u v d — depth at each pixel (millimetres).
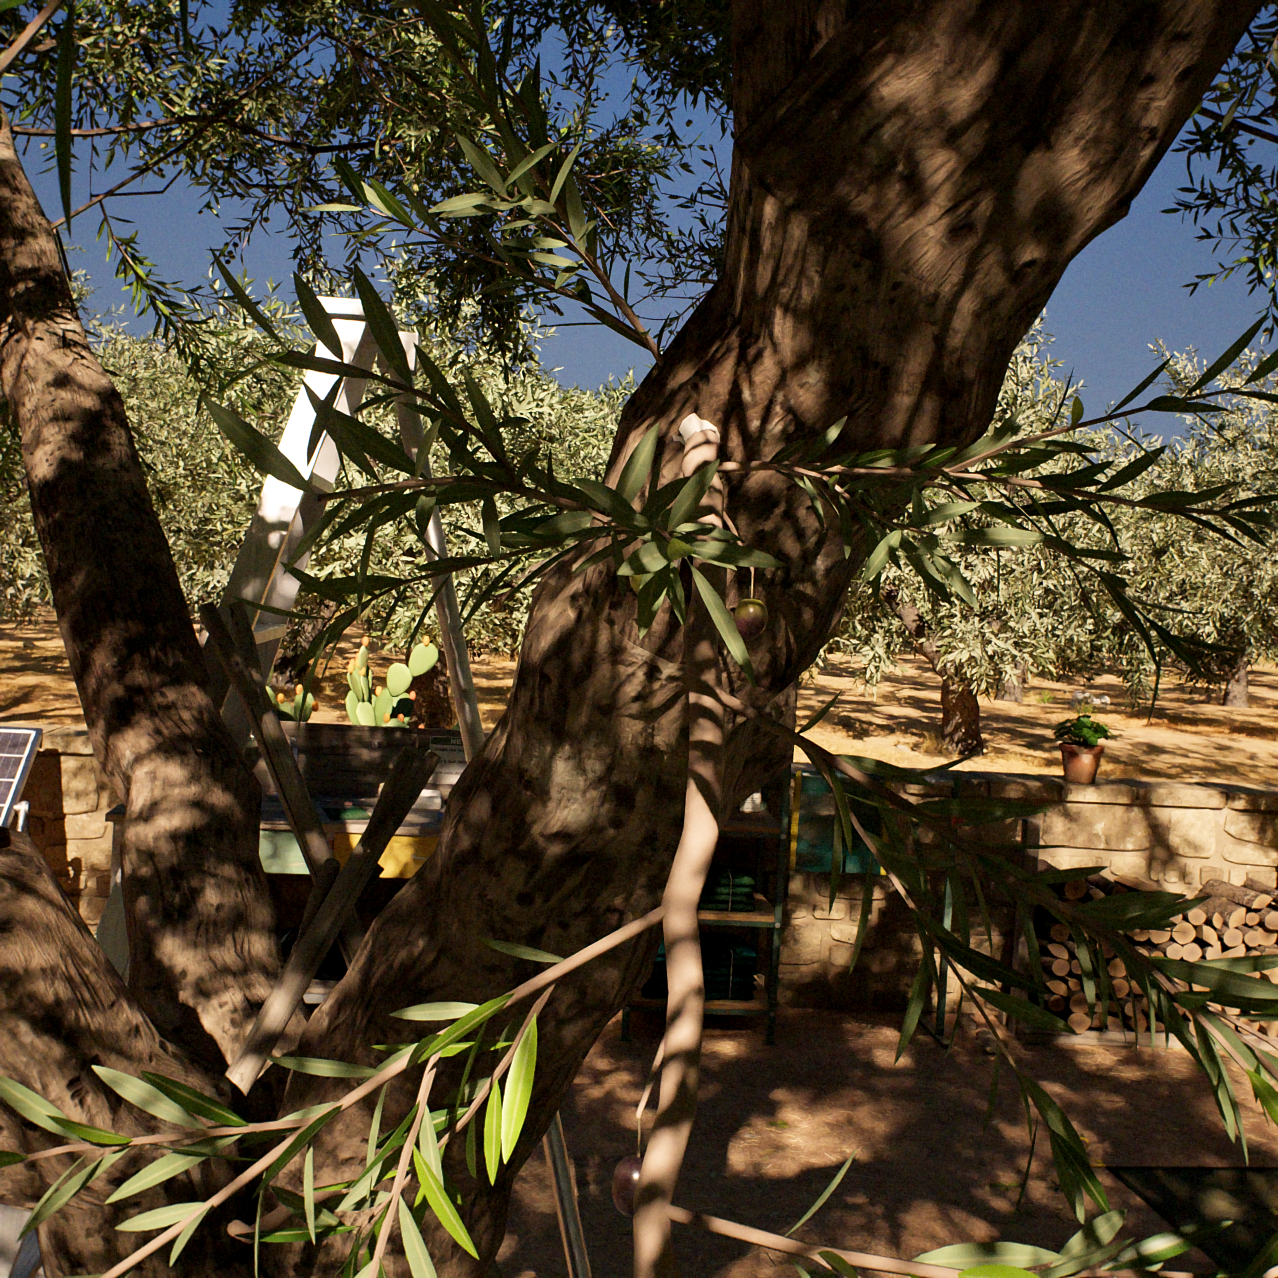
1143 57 832
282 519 2683
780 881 6296
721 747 734
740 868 6549
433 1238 1560
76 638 2299
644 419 1042
